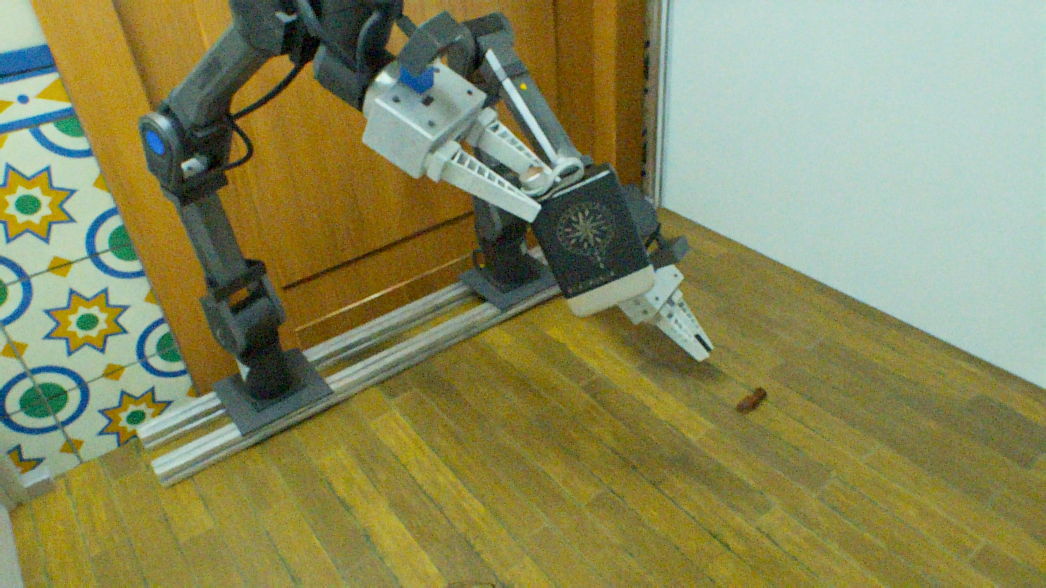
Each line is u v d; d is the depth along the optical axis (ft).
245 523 3.113
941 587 2.691
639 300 3.325
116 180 3.480
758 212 4.464
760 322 4.015
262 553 2.985
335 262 4.623
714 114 4.439
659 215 5.033
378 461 3.354
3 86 3.088
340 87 2.116
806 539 2.889
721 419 3.442
